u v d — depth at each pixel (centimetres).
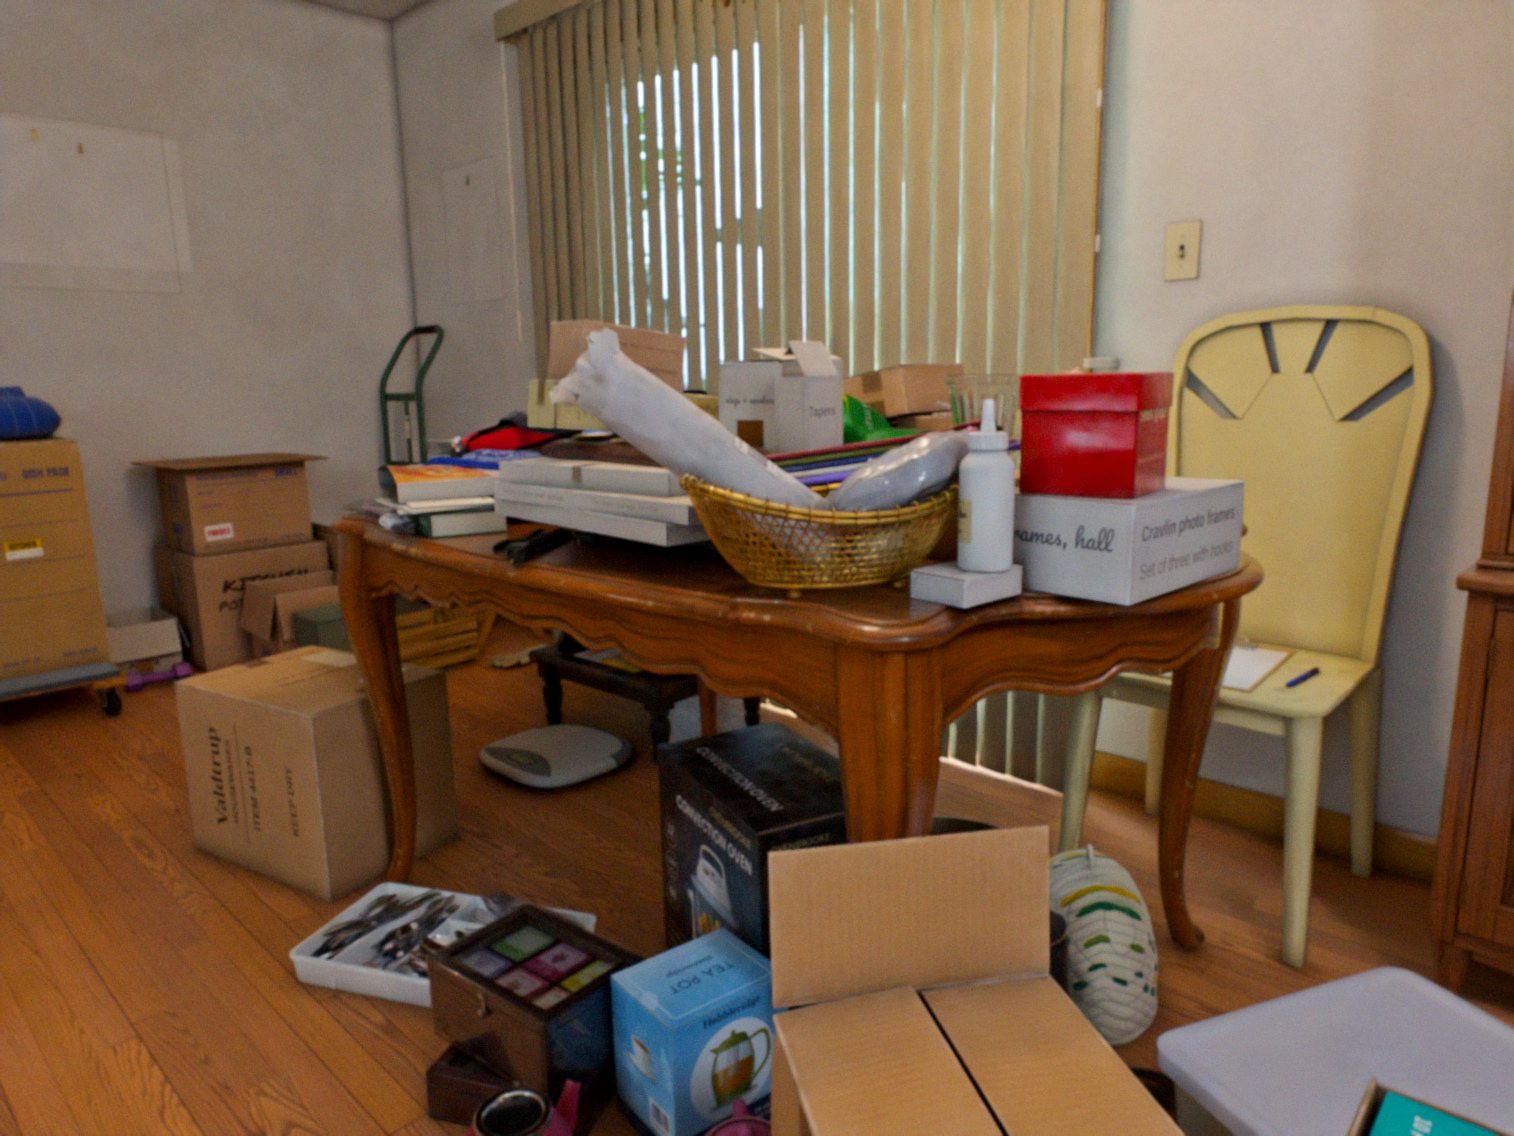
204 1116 138.1
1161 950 172.8
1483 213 172.8
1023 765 242.1
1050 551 107.5
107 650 313.0
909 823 100.2
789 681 109.1
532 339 377.5
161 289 367.2
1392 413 182.9
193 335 376.6
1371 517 186.1
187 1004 163.1
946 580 103.2
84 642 308.3
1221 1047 115.8
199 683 208.1
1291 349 194.1
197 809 214.3
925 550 109.4
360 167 412.9
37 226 338.9
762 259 277.6
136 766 265.5
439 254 415.0
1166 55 205.0
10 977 171.6
